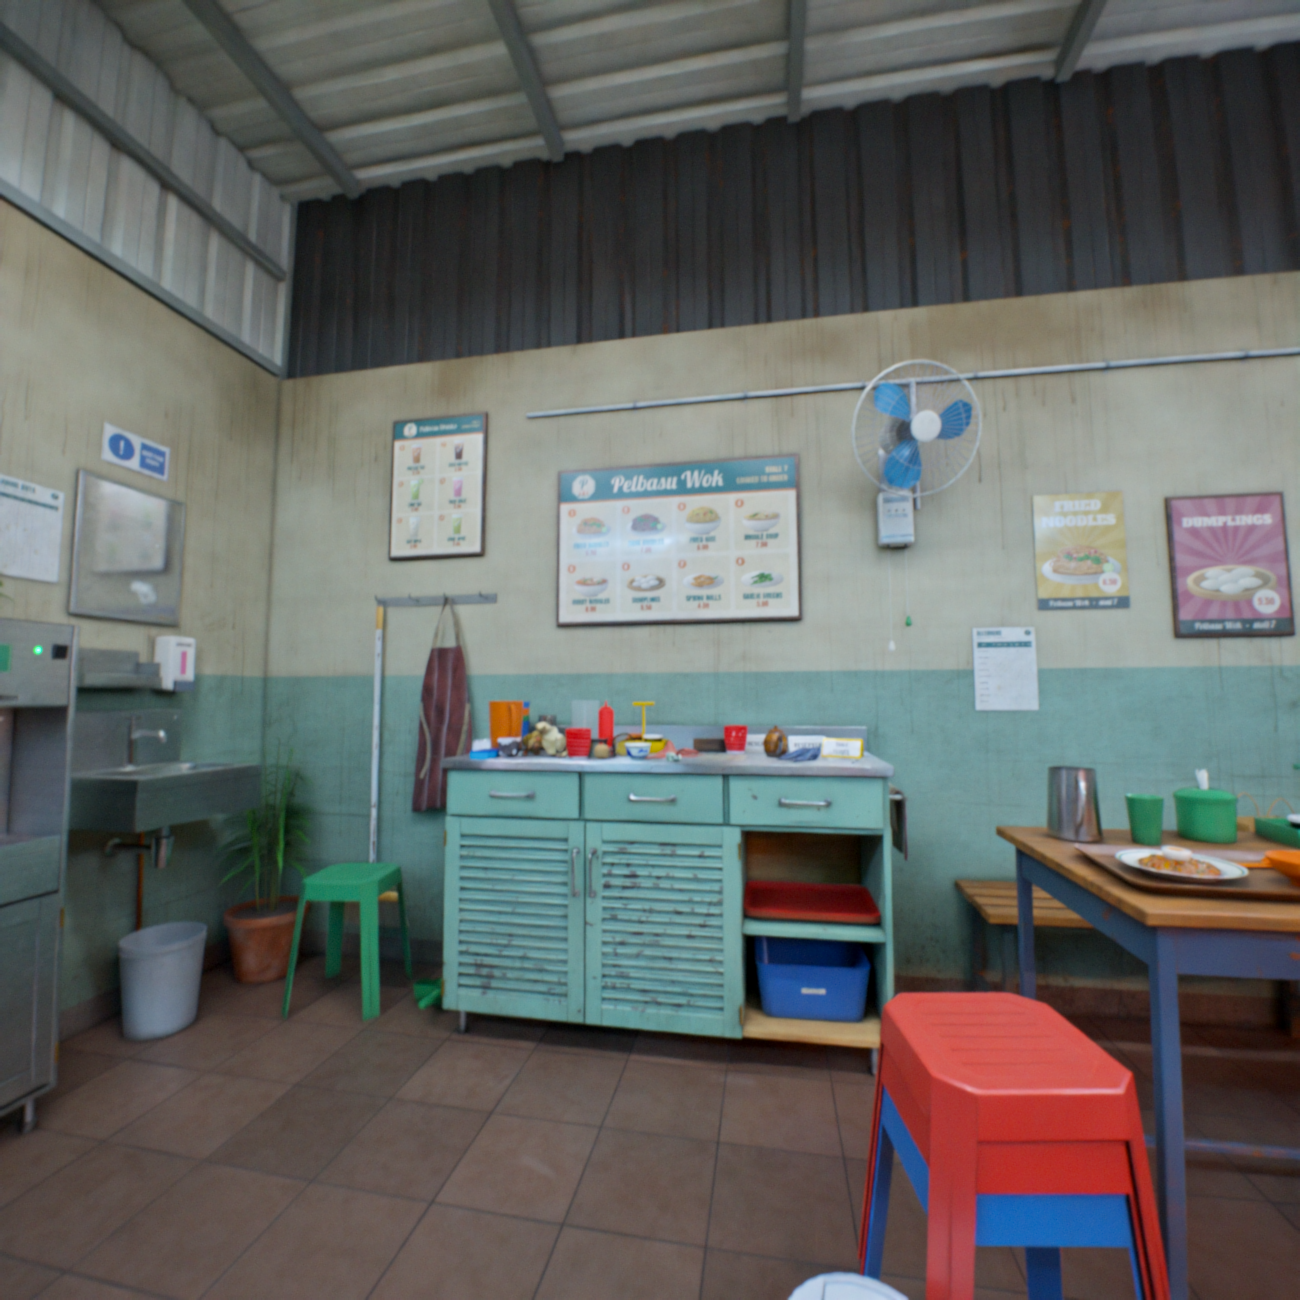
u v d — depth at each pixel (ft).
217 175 8.451
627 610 8.008
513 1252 3.892
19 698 4.885
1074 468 7.189
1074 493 7.156
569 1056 6.100
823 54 7.494
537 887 6.345
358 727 8.675
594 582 8.120
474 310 8.972
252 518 8.822
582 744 6.473
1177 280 7.314
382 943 8.368
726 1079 5.718
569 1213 4.201
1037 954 6.887
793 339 7.927
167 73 7.617
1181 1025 6.522
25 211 6.049
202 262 8.260
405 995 7.358
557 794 6.363
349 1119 5.149
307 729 8.825
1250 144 7.197
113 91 6.984
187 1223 4.069
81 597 6.491
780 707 7.618
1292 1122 4.963
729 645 7.791
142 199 7.349
